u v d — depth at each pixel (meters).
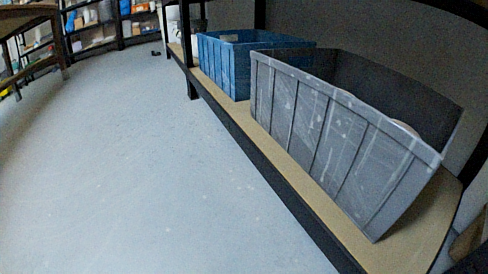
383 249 0.209
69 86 1.376
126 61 1.880
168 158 0.611
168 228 0.411
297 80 0.299
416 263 0.174
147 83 1.202
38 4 0.788
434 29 0.286
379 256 0.201
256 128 0.464
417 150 0.145
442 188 0.276
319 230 0.263
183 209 0.458
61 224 0.361
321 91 0.258
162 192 0.498
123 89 1.143
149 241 0.377
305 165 0.342
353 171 0.239
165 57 1.830
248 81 0.556
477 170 0.224
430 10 0.272
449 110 0.260
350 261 0.207
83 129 0.755
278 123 0.392
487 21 0.121
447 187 0.275
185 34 0.802
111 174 0.539
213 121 0.794
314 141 0.304
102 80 1.373
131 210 0.441
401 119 0.388
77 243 0.331
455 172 0.316
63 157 0.588
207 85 0.692
